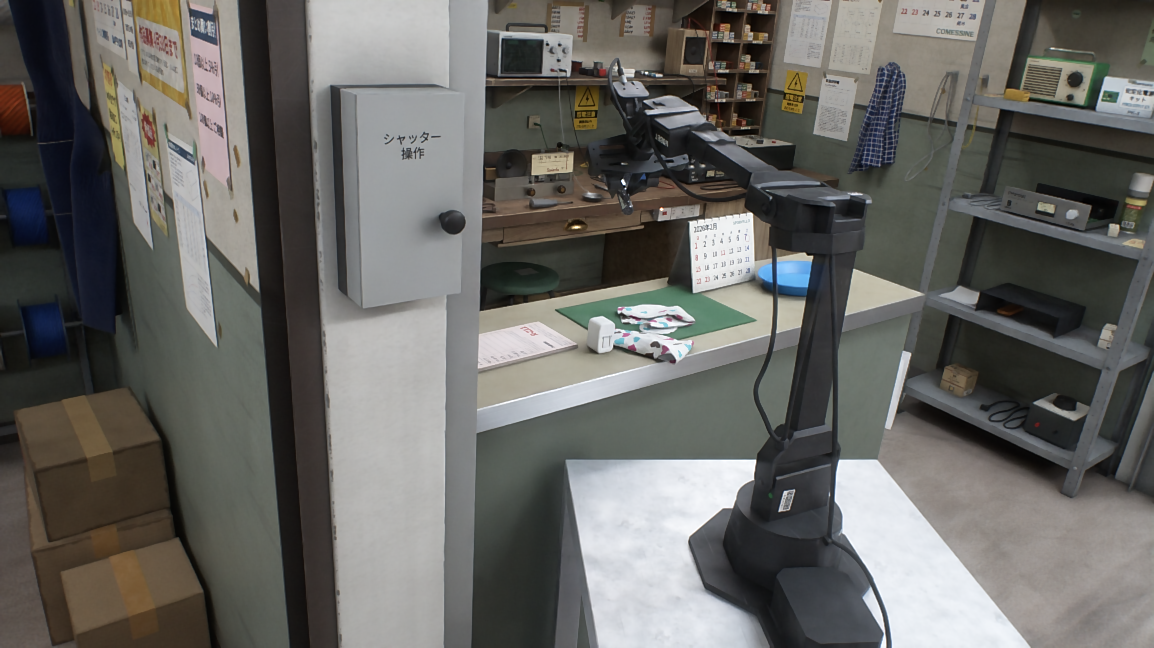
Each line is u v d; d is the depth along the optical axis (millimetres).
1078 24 2710
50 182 1964
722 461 1211
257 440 1129
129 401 1983
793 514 951
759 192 875
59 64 1879
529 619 1291
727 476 1173
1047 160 2864
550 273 3061
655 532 1040
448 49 692
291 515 856
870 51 3351
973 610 941
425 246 683
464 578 953
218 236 1116
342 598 825
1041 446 2762
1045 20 2791
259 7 673
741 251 1609
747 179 935
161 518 1863
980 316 2854
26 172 2351
